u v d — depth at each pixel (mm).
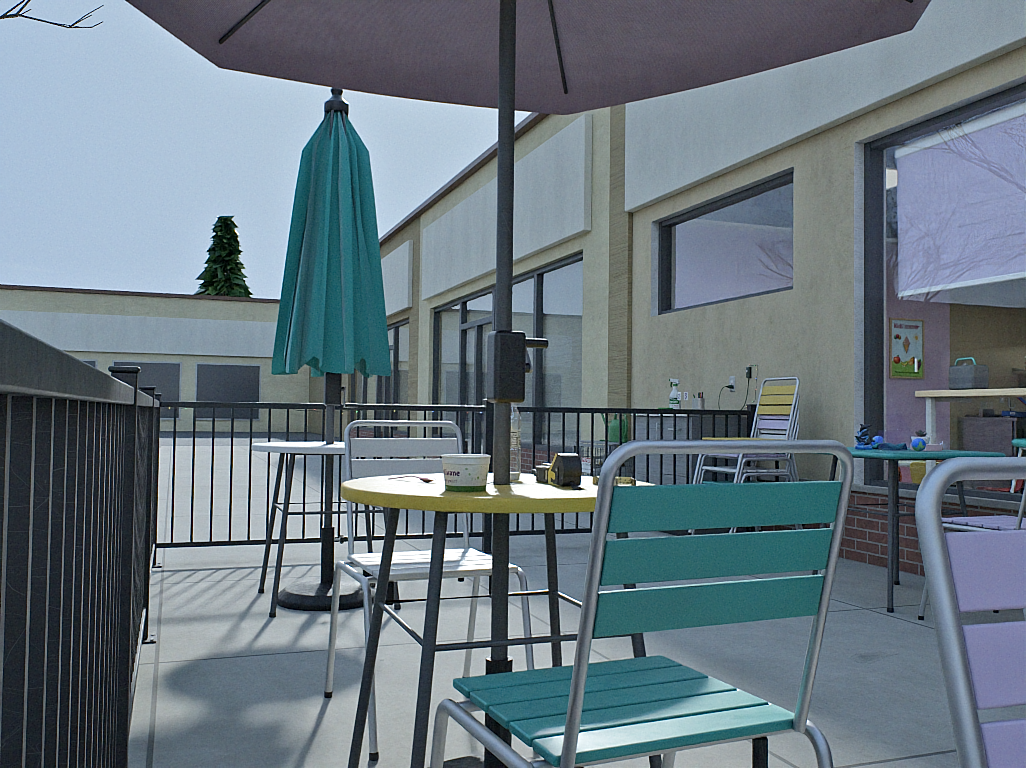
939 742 2488
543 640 1811
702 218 8730
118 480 1663
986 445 9615
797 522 1204
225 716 2622
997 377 10201
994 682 656
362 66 2956
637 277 8393
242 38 2812
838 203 5859
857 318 5707
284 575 4870
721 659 3306
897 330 9716
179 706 2705
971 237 5243
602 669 1539
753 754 1317
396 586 4077
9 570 606
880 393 5690
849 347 5732
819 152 6045
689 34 2769
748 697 1396
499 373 1999
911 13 2473
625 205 8456
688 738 1227
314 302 4100
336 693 2849
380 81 2975
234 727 2533
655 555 1123
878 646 3524
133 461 1845
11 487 608
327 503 4234
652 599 1136
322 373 4475
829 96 5830
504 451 2014
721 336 7078
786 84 6247
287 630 3656
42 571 704
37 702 700
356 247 4203
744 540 1175
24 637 608
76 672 986
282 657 3256
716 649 3447
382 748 2390
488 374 2038
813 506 1209
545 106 3182
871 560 5466
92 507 1096
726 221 8821
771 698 2857
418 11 2751
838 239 5851
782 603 1226
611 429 8106
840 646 3517
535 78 3124
